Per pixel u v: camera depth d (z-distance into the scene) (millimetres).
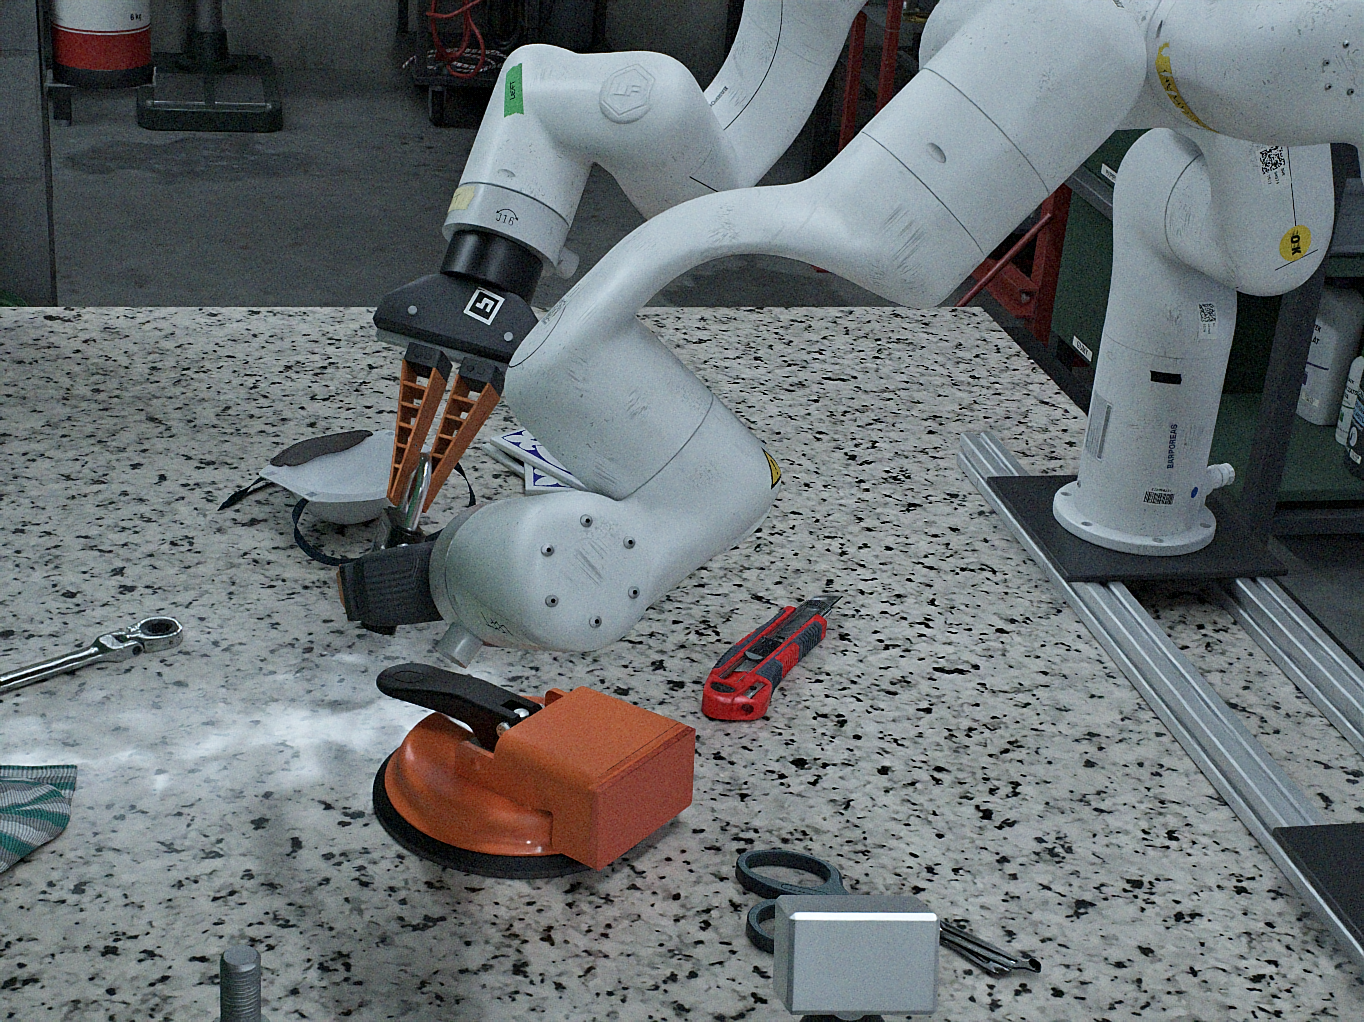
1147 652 1497
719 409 1010
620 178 1332
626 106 1285
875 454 1858
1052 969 1207
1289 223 1463
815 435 1887
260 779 1321
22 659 1431
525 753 1246
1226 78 995
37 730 1353
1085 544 1637
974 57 975
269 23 5691
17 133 3325
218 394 1868
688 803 1303
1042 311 4060
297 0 5681
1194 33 1024
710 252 969
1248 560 1633
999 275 4210
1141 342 1579
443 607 1069
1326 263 3087
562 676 1465
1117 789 1387
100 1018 1108
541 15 5577
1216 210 1457
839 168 992
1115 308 1594
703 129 1310
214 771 1325
